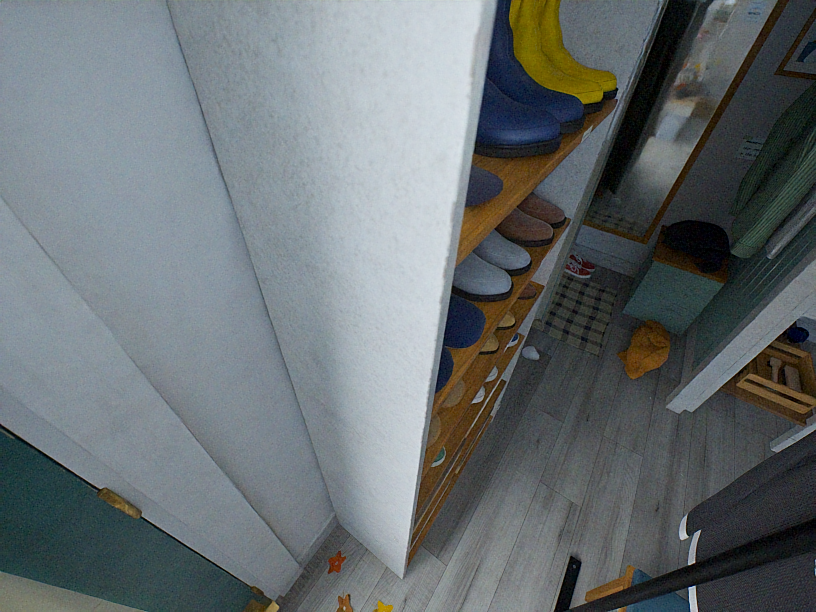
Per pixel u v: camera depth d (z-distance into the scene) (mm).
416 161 255
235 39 292
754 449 1668
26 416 373
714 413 1804
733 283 1847
